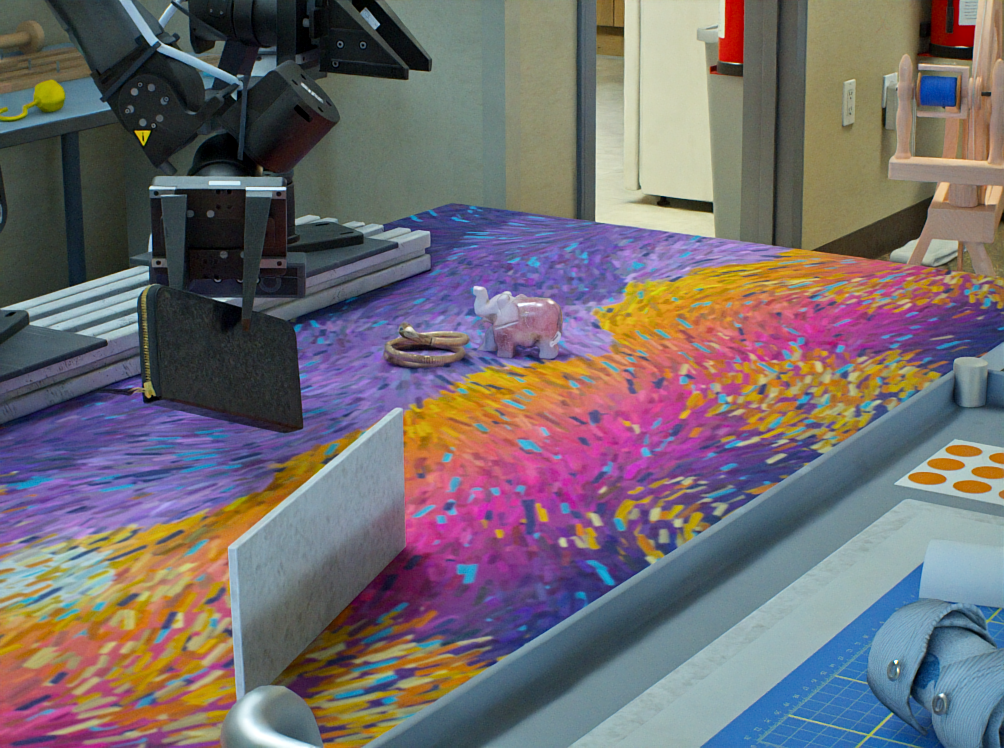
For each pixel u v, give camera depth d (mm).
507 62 3887
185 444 1591
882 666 914
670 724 934
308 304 1958
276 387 1507
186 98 1564
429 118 4011
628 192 6360
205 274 1530
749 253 2189
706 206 6162
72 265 4275
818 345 1849
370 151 4110
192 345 1431
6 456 1564
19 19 4158
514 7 3877
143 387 1400
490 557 1366
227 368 1460
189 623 1261
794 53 4912
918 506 1206
